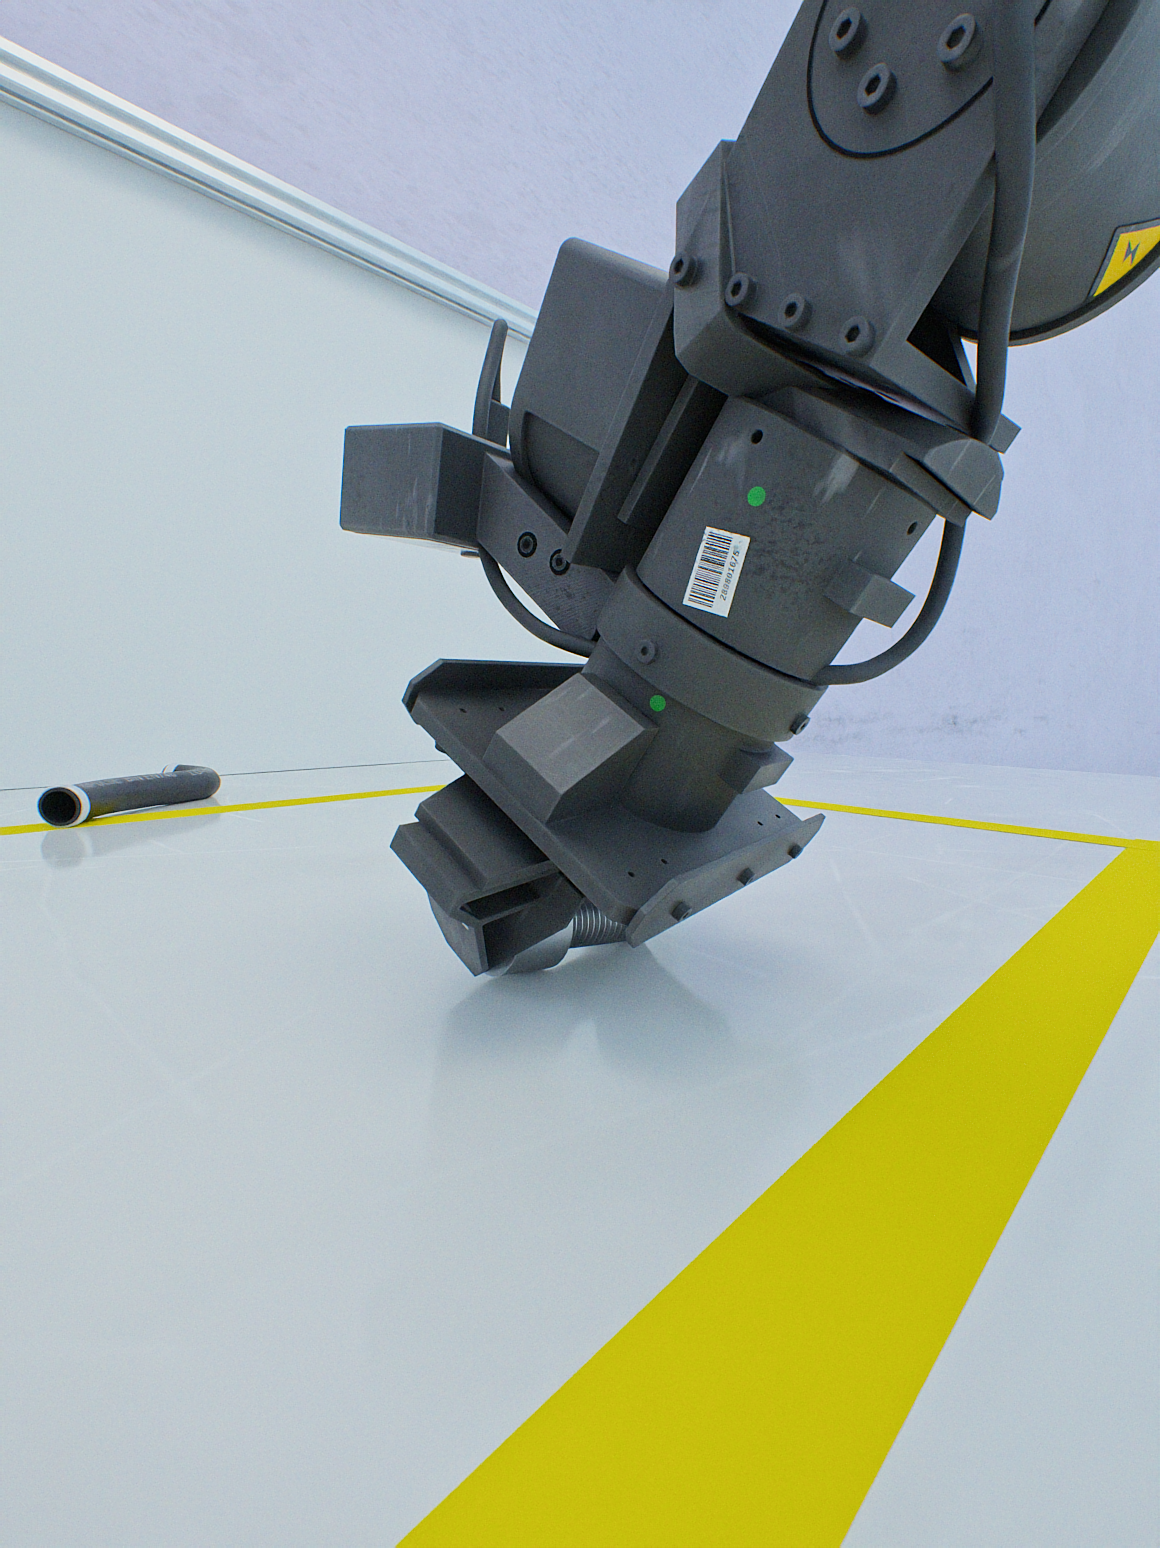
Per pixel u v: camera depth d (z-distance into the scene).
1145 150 0.123
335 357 0.778
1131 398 3.547
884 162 0.121
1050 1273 0.109
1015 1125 0.146
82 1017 0.190
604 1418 0.086
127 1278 0.106
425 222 0.891
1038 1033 0.186
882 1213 0.121
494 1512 0.076
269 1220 0.118
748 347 0.147
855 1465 0.081
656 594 0.174
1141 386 3.672
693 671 0.168
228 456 0.712
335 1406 0.087
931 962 0.236
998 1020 0.193
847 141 0.125
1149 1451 0.083
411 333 0.838
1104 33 0.104
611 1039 0.181
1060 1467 0.081
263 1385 0.090
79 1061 0.168
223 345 0.700
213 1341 0.096
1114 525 3.556
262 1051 0.173
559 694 0.176
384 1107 0.150
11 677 0.609
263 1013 0.193
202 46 0.712
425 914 0.281
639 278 0.170
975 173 0.111
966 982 0.219
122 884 0.320
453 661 0.192
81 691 0.644
